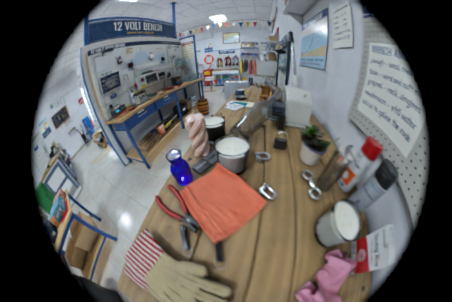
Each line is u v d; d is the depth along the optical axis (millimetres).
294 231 224
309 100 496
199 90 2946
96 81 652
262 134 532
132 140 1166
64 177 627
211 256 196
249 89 1275
